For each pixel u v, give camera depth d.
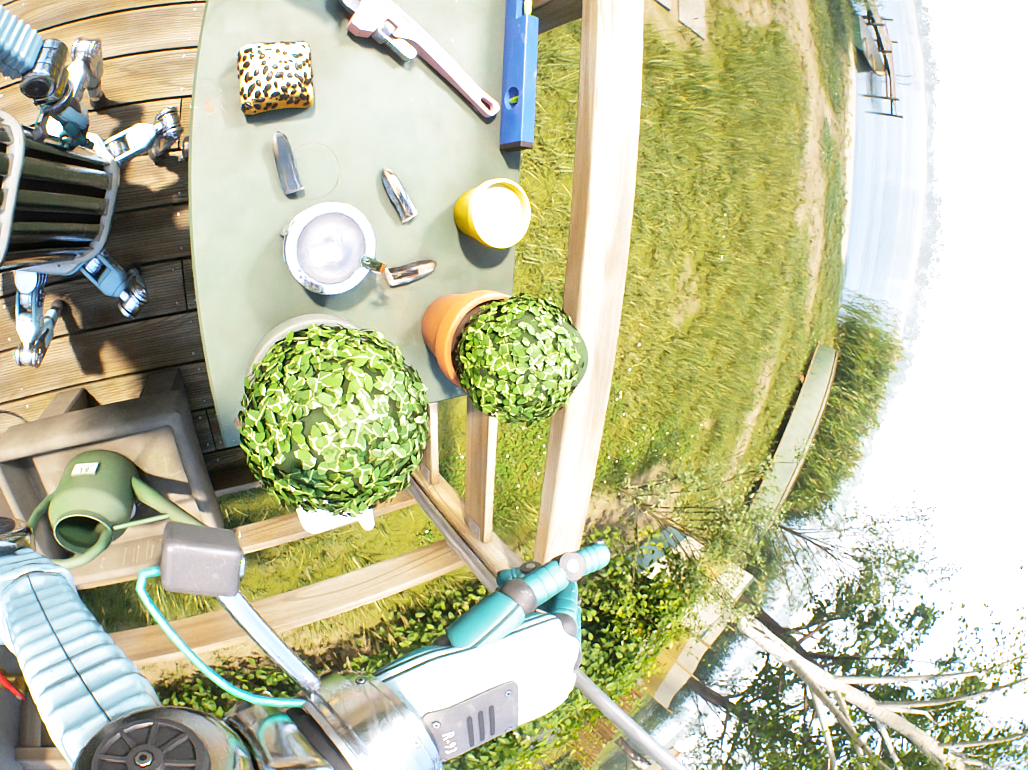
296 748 0.082
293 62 0.316
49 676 0.069
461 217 0.514
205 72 0.295
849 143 5.789
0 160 0.197
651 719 14.889
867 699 3.193
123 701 0.077
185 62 0.669
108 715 0.068
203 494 0.747
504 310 0.417
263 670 1.808
